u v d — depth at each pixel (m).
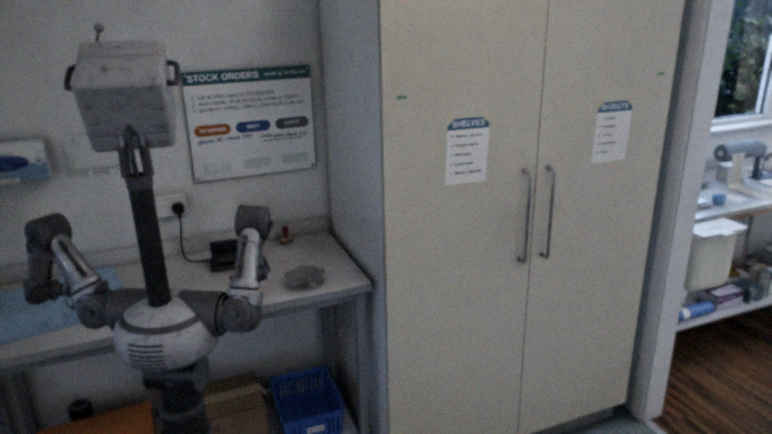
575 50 1.913
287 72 2.171
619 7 1.924
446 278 2.010
